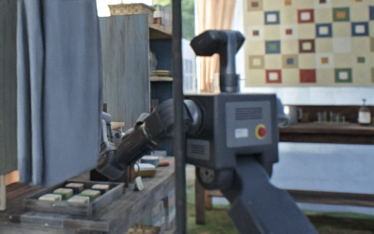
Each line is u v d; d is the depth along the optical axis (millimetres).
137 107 3601
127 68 3636
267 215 1733
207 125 1837
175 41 1377
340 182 5072
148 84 3581
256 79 5305
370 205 4391
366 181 5002
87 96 1574
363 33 4992
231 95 1842
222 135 1815
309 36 5152
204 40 1940
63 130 1398
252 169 1863
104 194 2087
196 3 5619
